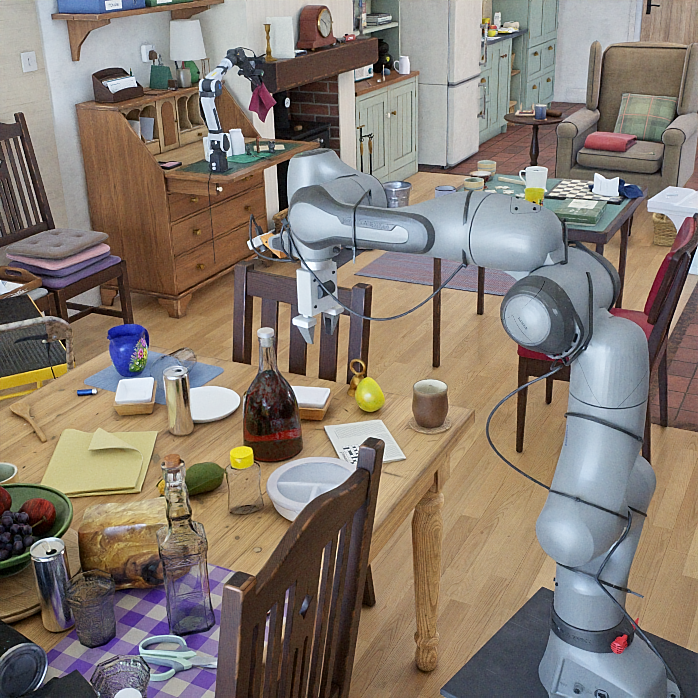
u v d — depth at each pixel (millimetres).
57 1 4559
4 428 2299
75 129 4835
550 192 4264
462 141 7871
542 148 8474
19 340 2684
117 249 5010
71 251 4173
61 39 4652
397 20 7370
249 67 4732
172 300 4949
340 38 6113
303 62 5554
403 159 7489
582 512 1355
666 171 6068
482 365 4350
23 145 4437
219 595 1697
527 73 9263
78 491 2004
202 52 5253
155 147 5065
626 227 4437
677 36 9849
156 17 5249
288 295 2566
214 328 4843
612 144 6195
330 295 1625
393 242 1420
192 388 2435
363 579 1623
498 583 2911
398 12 7343
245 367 2582
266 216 5611
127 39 5070
